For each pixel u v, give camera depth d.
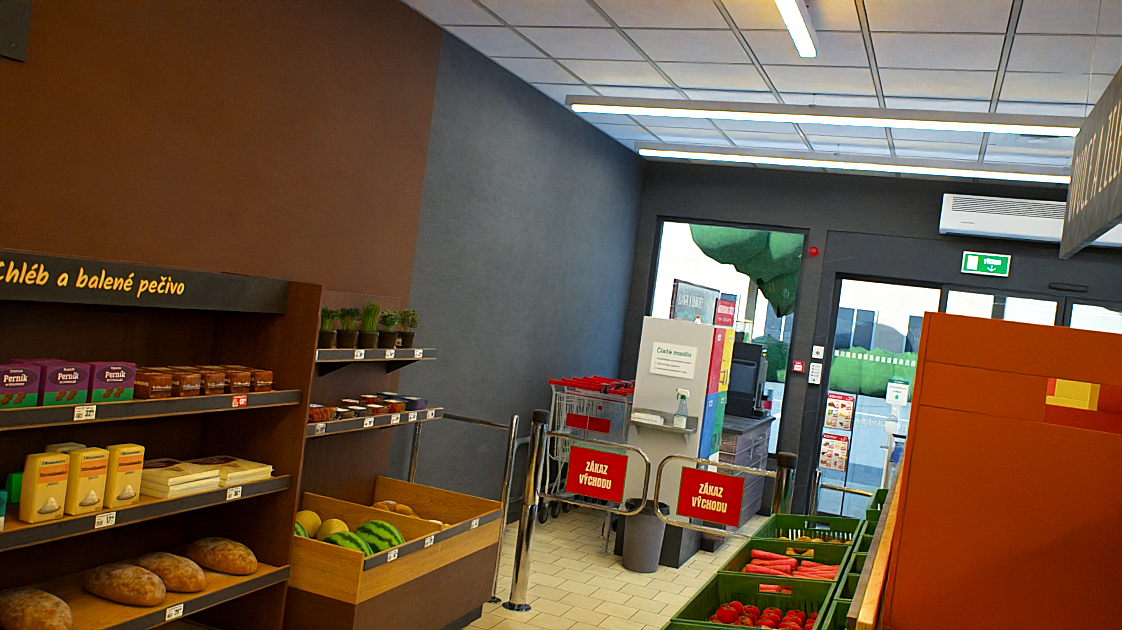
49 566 3.226
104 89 3.214
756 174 8.497
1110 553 0.709
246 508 3.736
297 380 3.667
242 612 3.728
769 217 8.443
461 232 5.682
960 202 7.450
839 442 7.883
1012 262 7.721
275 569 3.579
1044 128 5.113
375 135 4.726
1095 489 0.714
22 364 2.626
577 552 6.363
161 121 3.459
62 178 3.107
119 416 2.844
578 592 5.492
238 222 3.898
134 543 3.567
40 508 2.713
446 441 5.840
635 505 6.056
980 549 0.741
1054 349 0.727
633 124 7.219
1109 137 2.454
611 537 6.894
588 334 7.972
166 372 3.193
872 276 8.226
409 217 5.118
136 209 3.404
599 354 8.297
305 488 4.521
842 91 5.447
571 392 7.260
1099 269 7.494
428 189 5.265
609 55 5.314
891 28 4.241
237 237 3.904
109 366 2.866
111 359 3.359
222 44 3.691
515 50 5.468
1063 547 0.721
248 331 3.758
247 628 3.717
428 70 5.110
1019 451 0.734
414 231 5.184
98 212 3.254
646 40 4.925
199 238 3.707
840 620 2.493
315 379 4.486
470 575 4.589
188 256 3.665
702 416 6.240
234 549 3.539
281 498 3.677
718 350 6.357
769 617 3.035
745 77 5.413
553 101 6.697
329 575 3.705
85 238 3.219
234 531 3.754
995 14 3.901
